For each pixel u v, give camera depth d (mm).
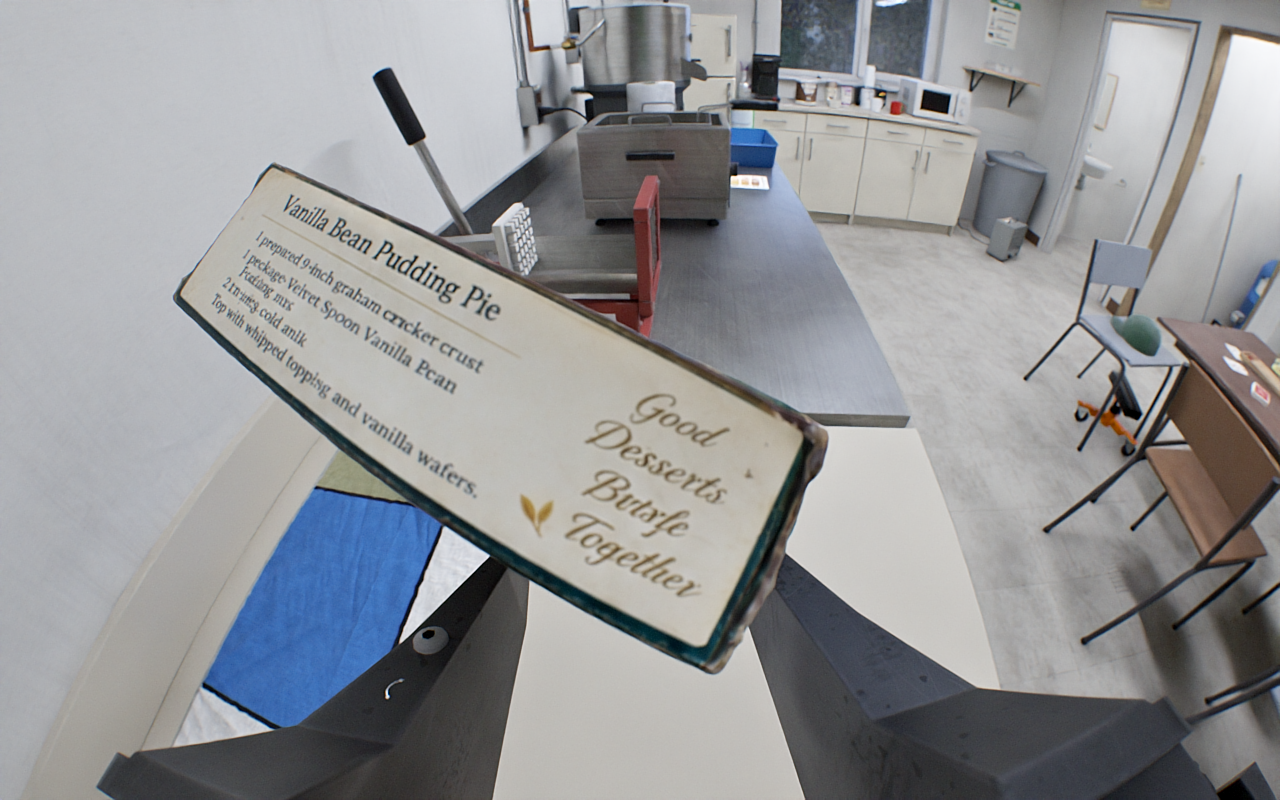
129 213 248
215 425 369
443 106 756
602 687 302
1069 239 3334
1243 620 740
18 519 156
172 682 260
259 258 60
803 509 414
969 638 296
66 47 142
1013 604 1067
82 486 217
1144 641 850
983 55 2586
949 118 2666
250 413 418
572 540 51
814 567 367
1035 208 3063
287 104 407
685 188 888
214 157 328
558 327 58
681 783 246
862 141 2815
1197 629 801
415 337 57
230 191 358
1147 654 817
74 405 214
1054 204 2807
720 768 252
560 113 1465
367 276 59
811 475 54
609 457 54
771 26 2808
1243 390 668
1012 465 1465
